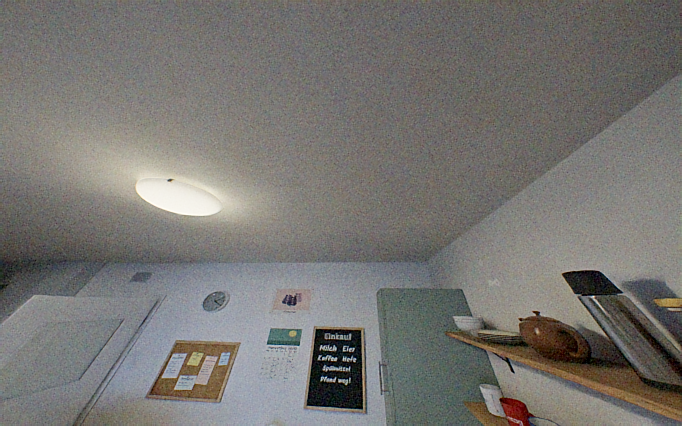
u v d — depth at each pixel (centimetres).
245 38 32.9
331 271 197.5
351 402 129.1
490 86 39.5
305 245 147.4
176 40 33.3
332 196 80.4
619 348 36.7
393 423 86.3
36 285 199.5
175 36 32.8
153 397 139.3
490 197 79.1
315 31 32.0
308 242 140.2
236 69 37.3
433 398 90.6
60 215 102.8
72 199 86.3
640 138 42.3
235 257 189.7
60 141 54.9
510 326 83.3
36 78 39.4
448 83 39.1
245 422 128.0
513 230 79.3
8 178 72.1
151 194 69.5
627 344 35.6
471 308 113.8
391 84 39.4
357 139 52.6
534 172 64.1
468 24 30.9
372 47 33.8
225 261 208.6
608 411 50.2
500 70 36.8
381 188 74.3
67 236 136.2
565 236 59.0
